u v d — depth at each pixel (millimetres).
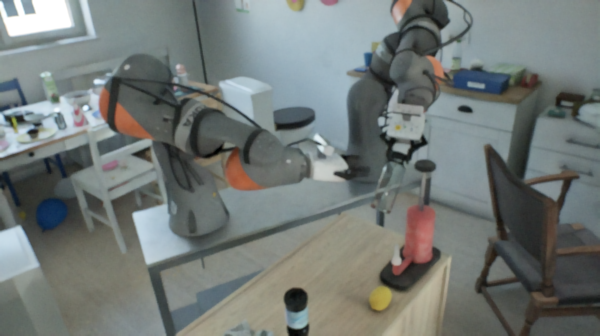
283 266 1358
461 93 2696
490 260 2279
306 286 1274
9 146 2629
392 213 3136
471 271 2555
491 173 2078
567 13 2556
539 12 2649
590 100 2491
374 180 1955
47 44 3780
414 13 1506
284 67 4253
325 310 1187
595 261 2041
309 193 1900
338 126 4080
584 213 2535
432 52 1468
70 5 3944
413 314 1282
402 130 1295
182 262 1585
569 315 1914
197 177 1620
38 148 2644
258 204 1839
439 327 1495
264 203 1844
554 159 2531
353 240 1459
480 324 2205
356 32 3560
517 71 2680
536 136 2548
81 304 2467
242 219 1744
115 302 2469
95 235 3069
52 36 3903
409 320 1270
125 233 3073
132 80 1115
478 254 2688
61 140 2732
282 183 1141
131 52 4333
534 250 1852
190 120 1100
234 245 1660
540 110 2857
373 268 1330
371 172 1947
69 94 3308
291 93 4326
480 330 2171
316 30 3823
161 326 2294
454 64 2953
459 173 2953
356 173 1182
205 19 4771
